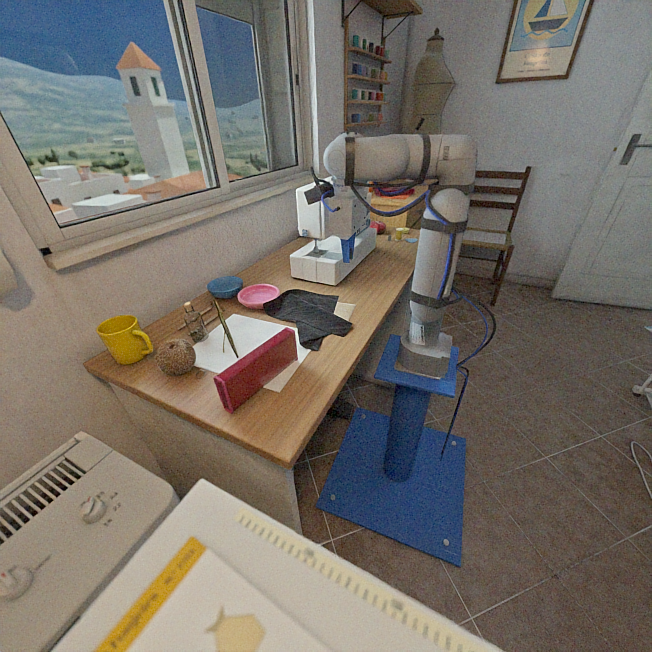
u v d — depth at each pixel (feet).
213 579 1.051
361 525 3.558
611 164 6.066
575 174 6.840
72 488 1.675
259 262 3.887
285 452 1.680
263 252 4.143
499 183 7.543
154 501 1.608
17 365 2.073
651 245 6.570
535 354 6.032
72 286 2.248
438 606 2.986
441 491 3.850
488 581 3.136
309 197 2.415
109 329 2.303
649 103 5.470
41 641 1.184
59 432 2.409
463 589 3.088
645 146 5.642
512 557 3.300
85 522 1.526
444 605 2.991
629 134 5.760
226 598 1.009
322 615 0.982
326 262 3.152
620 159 5.985
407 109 7.596
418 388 2.734
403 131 7.875
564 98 6.313
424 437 4.495
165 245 2.831
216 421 1.862
